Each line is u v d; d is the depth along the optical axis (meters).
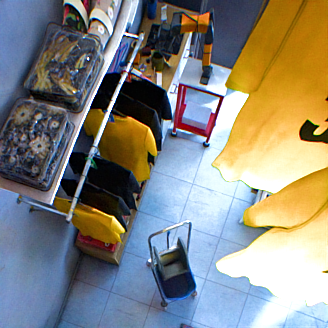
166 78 2.228
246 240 2.971
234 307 2.941
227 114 3.056
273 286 0.894
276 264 0.727
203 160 3.043
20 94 1.210
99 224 1.827
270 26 0.446
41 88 1.158
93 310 3.026
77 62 1.152
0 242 1.519
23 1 1.071
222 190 3.014
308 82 0.494
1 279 1.655
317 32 0.445
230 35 2.617
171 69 2.231
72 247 2.682
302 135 0.615
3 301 1.764
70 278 2.946
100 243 2.644
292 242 0.539
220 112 3.062
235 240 2.978
